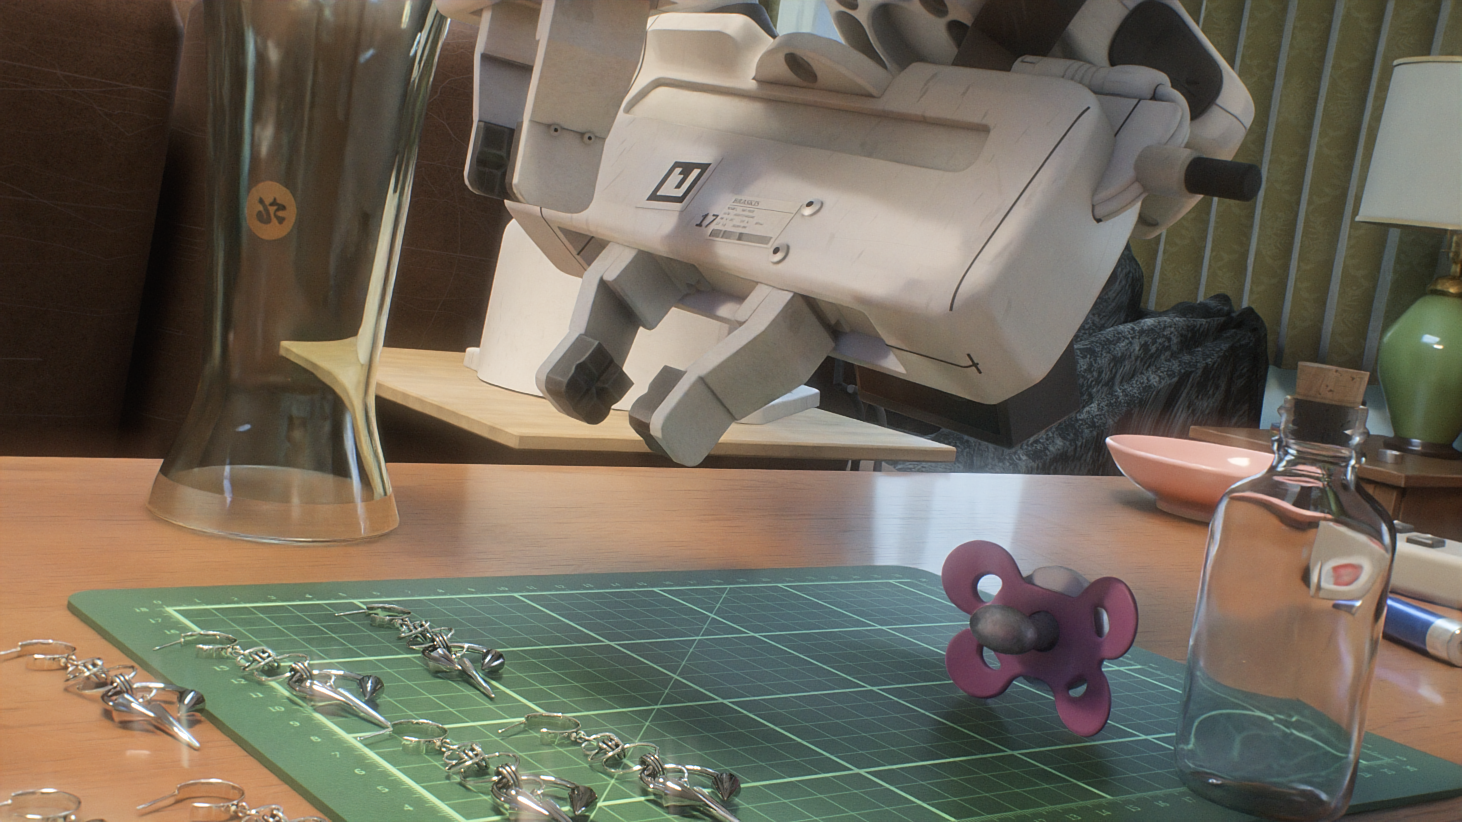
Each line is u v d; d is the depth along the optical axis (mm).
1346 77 3630
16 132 867
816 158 452
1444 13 3480
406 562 538
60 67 867
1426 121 3040
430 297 1036
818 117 468
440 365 975
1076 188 403
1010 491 870
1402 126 3083
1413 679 581
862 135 452
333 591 483
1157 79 424
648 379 897
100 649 412
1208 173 392
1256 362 3337
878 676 475
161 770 342
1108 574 686
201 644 419
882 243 414
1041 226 395
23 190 880
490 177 447
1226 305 3387
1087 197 406
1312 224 3665
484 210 1032
